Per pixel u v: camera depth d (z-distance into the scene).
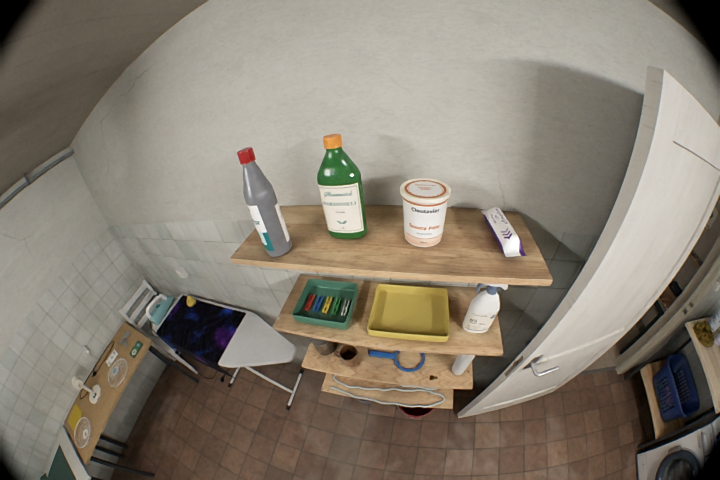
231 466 1.175
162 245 1.208
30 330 0.547
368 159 0.615
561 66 0.304
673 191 0.207
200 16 0.373
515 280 0.415
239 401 1.631
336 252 0.551
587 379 1.216
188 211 0.929
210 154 0.704
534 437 1.062
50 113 0.299
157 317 1.276
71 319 0.940
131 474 0.878
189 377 1.658
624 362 1.050
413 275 0.472
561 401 1.185
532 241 0.487
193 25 0.391
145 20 0.270
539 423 1.128
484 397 0.977
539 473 0.835
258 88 0.528
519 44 0.314
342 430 1.425
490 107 0.440
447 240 0.533
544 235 0.610
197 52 0.456
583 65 0.273
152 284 1.763
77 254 1.037
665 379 0.574
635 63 0.180
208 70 0.498
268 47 0.445
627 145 0.330
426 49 0.393
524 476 0.865
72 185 0.931
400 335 0.694
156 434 1.277
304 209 0.739
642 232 0.296
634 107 0.256
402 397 1.194
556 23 0.238
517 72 0.361
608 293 0.444
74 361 0.889
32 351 0.524
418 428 1.364
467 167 0.558
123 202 1.040
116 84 0.521
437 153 0.557
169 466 1.065
